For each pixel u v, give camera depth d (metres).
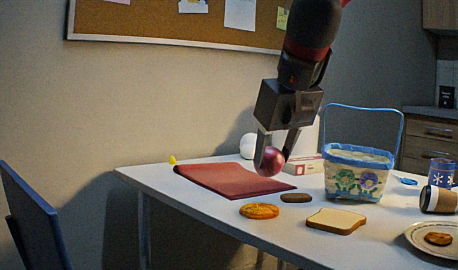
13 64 0.995
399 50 2.348
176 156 1.398
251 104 1.589
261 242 0.737
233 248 1.639
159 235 1.395
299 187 1.099
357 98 2.078
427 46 2.653
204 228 1.524
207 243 1.544
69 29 1.072
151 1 1.234
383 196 1.024
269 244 0.721
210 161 1.381
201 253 1.532
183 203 0.927
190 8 1.329
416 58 2.534
